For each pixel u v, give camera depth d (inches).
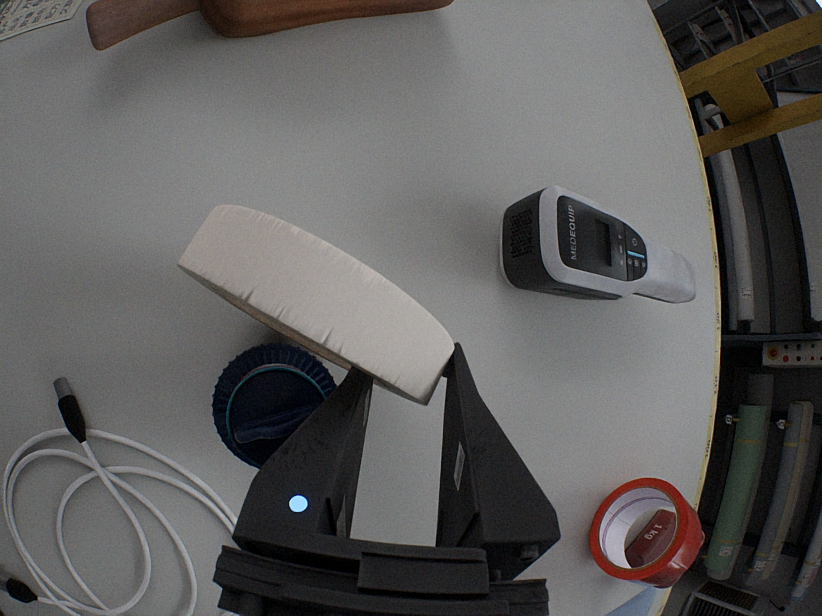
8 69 3.80
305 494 3.02
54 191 5.13
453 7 10.07
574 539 10.64
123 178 5.94
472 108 9.87
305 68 7.81
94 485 5.21
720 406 86.85
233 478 6.64
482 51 10.34
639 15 18.45
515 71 10.89
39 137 4.78
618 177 12.81
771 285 70.89
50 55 4.54
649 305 13.01
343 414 3.93
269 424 5.03
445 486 4.66
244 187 7.15
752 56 17.37
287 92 7.60
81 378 5.38
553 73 11.83
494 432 3.93
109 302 5.79
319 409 3.95
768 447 67.30
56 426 4.96
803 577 31.75
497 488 3.30
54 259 5.18
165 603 5.40
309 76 7.85
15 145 4.42
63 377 5.17
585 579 10.96
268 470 3.17
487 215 9.73
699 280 15.73
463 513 3.51
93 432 5.28
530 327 10.09
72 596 4.19
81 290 5.49
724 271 91.75
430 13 9.61
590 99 12.70
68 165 5.27
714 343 16.37
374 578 2.47
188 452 6.29
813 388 57.10
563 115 11.70
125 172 5.96
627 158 13.36
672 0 80.31
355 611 2.26
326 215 7.89
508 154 10.27
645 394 12.60
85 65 5.19
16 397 4.49
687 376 14.47
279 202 7.46
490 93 10.25
